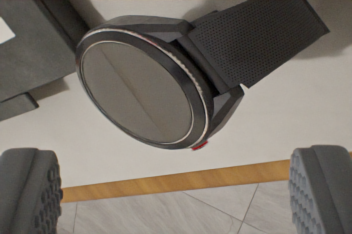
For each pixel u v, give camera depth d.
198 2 0.237
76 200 0.349
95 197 0.339
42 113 0.319
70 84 0.297
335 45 0.219
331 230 0.129
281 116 0.247
